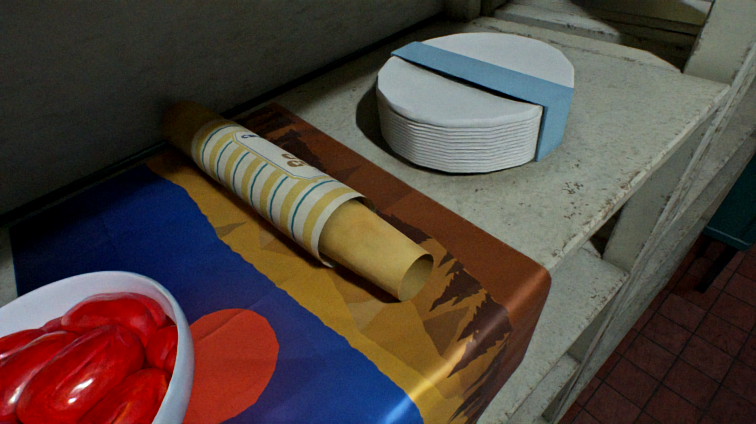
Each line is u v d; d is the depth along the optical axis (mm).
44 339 204
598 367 1557
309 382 232
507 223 302
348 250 248
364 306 264
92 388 183
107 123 403
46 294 232
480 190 332
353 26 537
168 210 364
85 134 395
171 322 229
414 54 398
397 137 354
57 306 238
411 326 249
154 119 430
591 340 777
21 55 337
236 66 460
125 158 426
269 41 471
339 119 444
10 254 349
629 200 553
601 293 601
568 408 1470
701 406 1523
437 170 358
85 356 188
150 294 234
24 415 174
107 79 385
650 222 546
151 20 385
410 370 228
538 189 324
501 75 344
